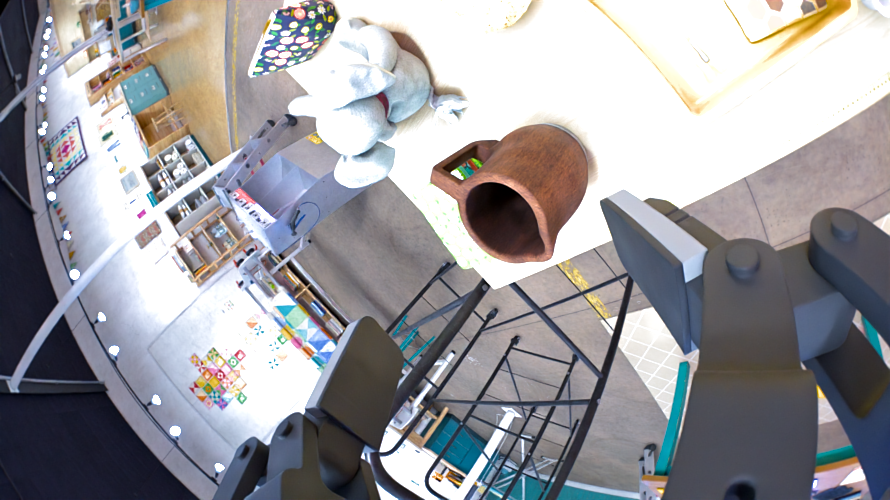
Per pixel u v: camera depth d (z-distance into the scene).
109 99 3.243
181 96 3.478
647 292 0.059
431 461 5.063
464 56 0.368
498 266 0.619
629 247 0.060
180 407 3.237
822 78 0.105
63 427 1.058
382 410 0.079
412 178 0.594
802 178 0.561
